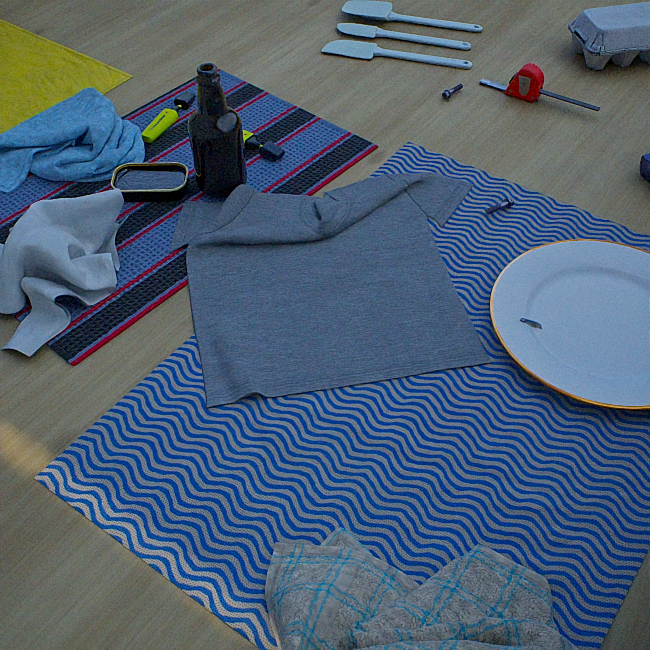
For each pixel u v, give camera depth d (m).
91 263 0.970
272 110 1.259
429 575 0.738
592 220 1.071
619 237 1.047
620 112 1.245
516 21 1.447
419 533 0.765
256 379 0.886
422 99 1.278
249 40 1.415
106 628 0.710
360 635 0.649
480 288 0.988
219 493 0.799
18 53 1.395
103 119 1.150
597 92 1.284
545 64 1.345
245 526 0.774
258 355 0.917
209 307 0.971
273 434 0.844
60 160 1.117
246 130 1.223
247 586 0.733
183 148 1.194
